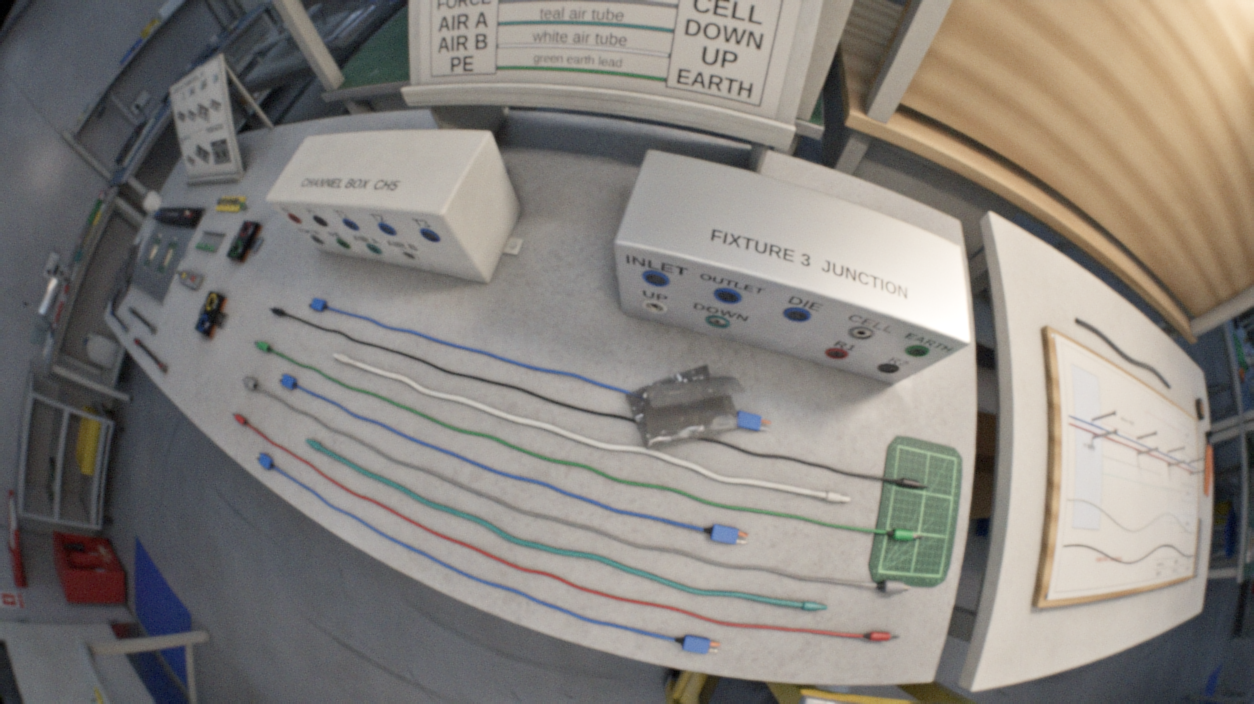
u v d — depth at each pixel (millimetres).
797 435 444
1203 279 345
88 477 812
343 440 433
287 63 756
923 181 686
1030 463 379
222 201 562
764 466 434
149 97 904
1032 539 348
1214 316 359
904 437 440
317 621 997
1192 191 246
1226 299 304
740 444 441
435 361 466
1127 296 1480
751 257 340
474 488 423
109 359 1028
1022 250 479
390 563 391
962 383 463
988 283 532
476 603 383
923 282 337
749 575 398
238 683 829
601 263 506
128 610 749
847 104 564
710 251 341
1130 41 170
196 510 1065
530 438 441
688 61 330
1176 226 332
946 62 416
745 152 569
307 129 630
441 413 447
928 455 433
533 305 489
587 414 450
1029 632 309
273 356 466
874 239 350
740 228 348
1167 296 486
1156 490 332
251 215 559
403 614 1042
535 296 492
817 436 444
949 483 421
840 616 381
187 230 563
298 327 481
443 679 980
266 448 424
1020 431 392
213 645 865
